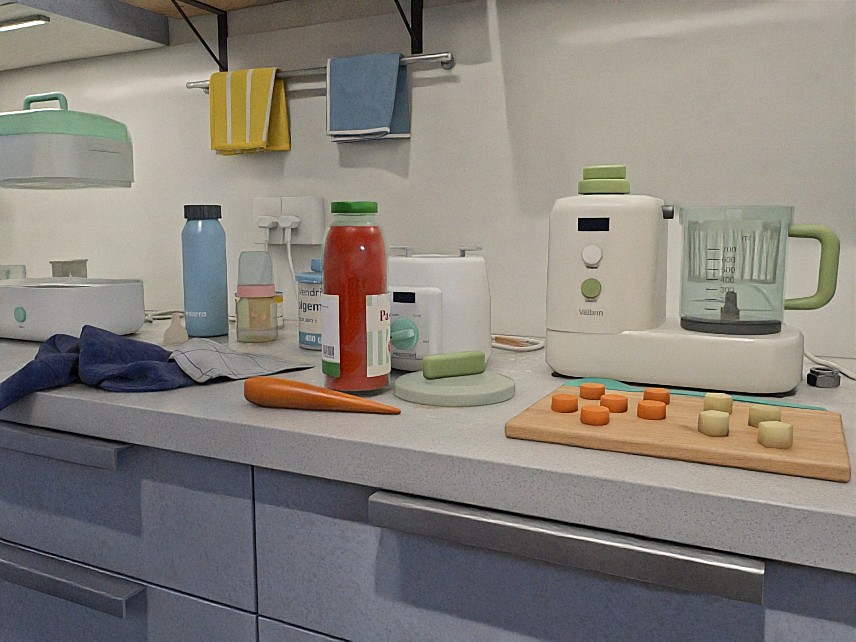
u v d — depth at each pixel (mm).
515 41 1173
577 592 577
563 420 640
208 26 1451
